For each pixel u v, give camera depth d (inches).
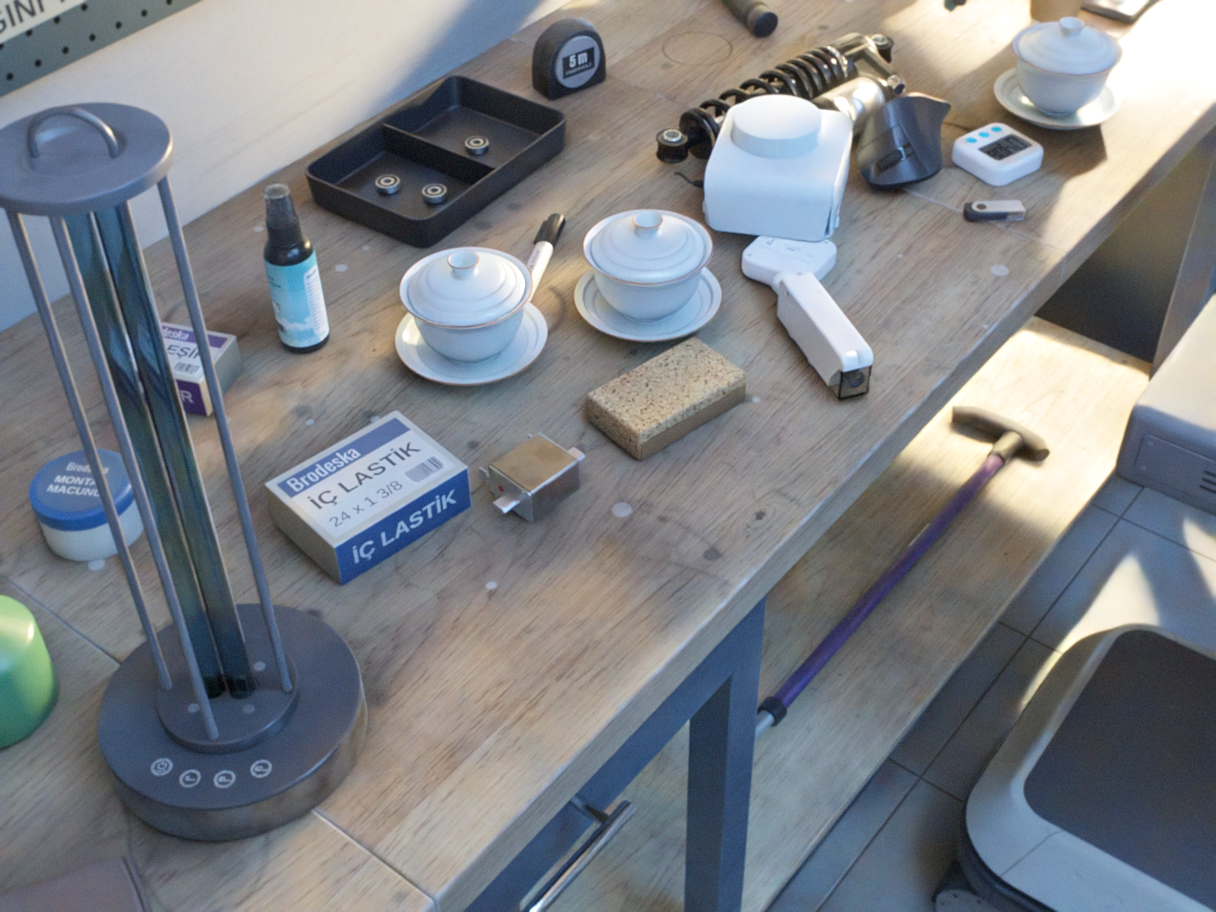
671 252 47.40
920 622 75.45
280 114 55.78
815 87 57.82
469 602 40.97
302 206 54.93
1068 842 64.08
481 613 40.68
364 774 36.95
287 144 56.70
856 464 44.76
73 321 50.14
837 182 50.67
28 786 36.80
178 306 50.67
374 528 41.10
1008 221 53.76
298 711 36.63
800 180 50.57
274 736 36.08
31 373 48.21
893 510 81.17
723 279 51.45
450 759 37.24
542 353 48.67
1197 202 86.31
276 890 34.66
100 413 46.77
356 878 34.87
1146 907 62.59
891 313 49.99
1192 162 85.01
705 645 41.03
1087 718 68.65
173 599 32.31
